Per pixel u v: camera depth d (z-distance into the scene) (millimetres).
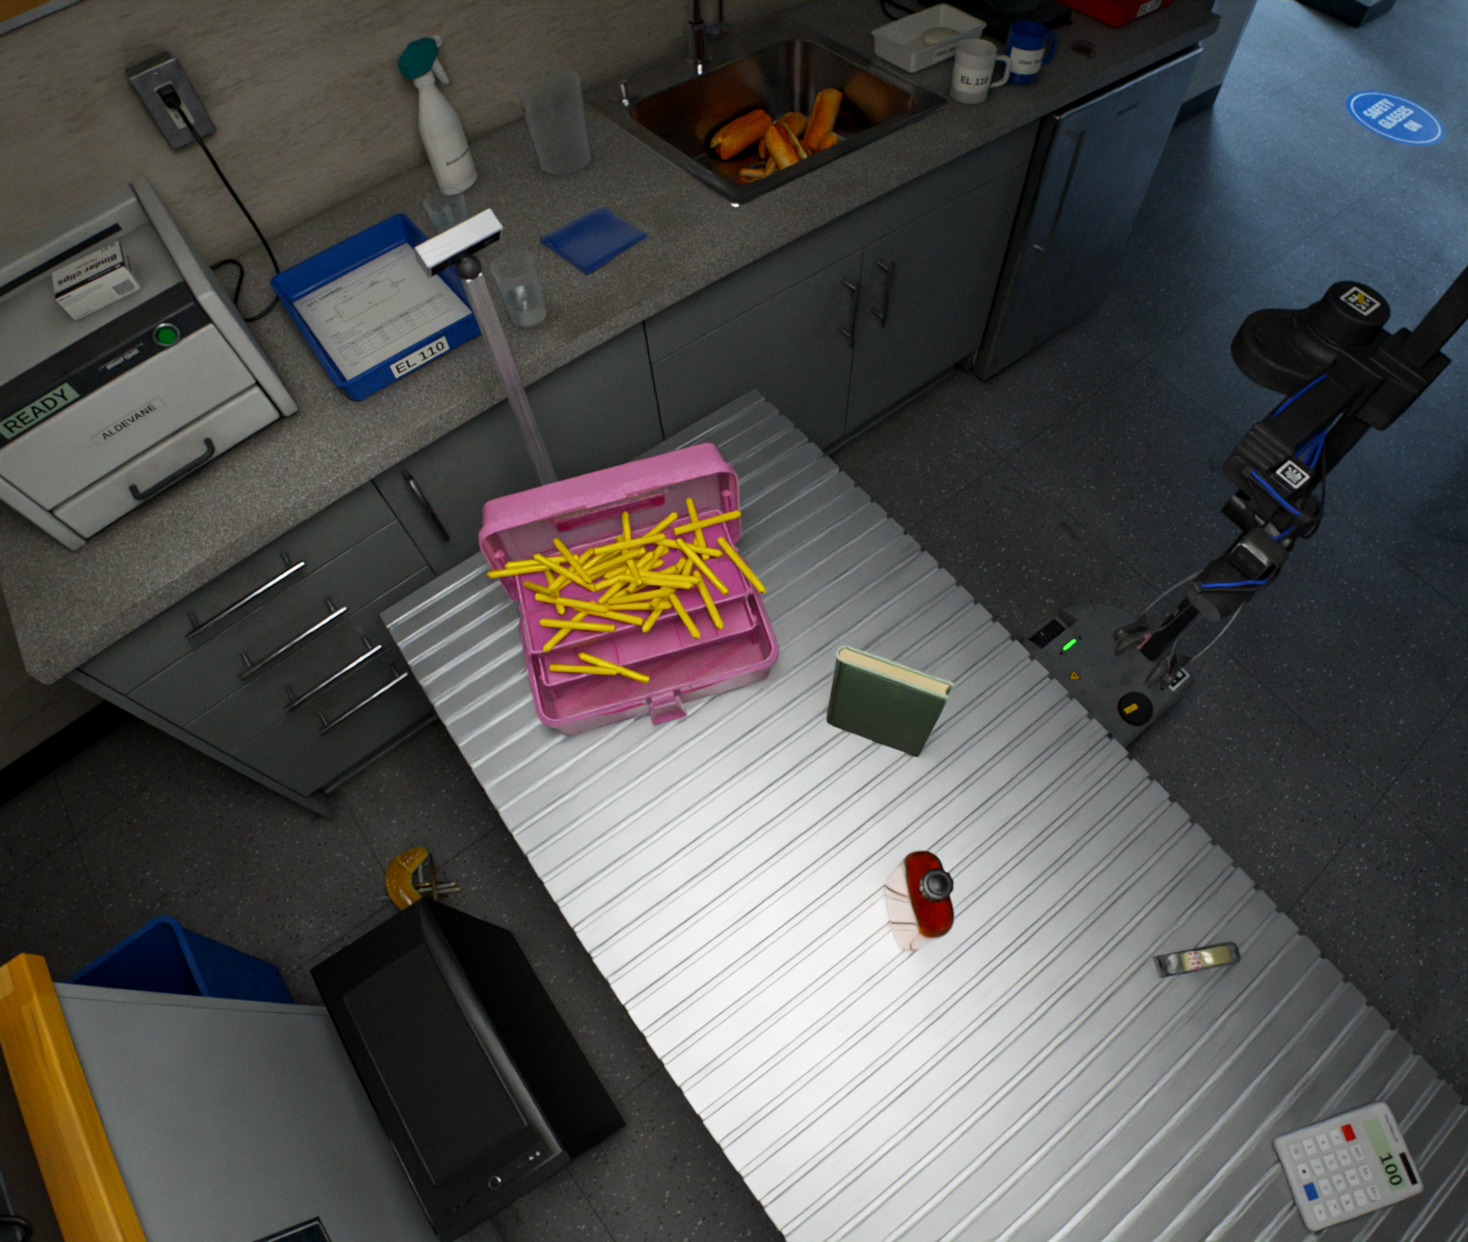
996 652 1145
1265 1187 807
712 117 1642
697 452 1001
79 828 1791
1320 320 974
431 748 1862
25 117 1011
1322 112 3006
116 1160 749
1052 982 926
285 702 1412
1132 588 1986
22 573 1046
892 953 952
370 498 1217
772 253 1398
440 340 1166
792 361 1677
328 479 1094
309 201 1369
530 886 1707
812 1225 818
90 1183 688
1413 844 1651
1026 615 1963
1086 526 2077
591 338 1223
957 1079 882
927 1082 882
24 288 1044
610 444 1500
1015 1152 842
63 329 994
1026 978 941
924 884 787
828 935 977
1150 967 927
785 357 1651
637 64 1578
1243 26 2720
